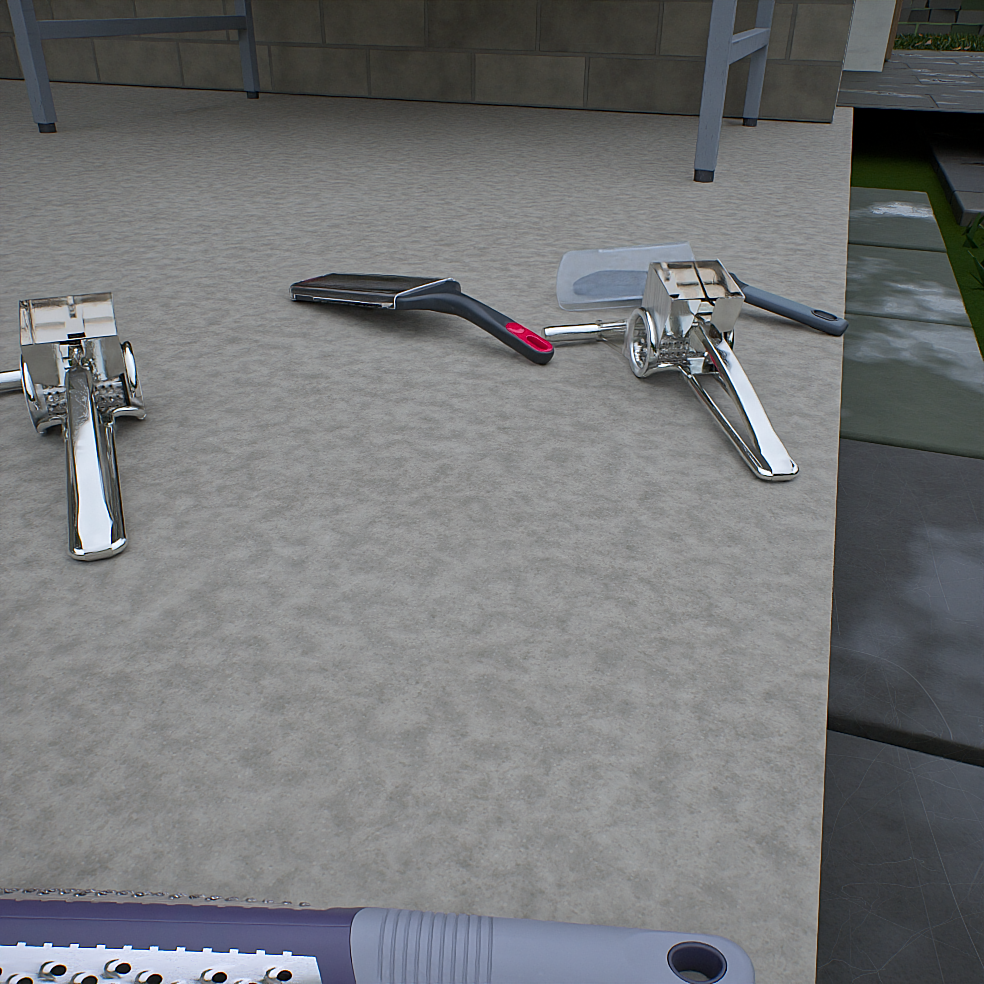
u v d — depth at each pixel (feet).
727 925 1.013
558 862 1.084
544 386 2.396
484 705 1.321
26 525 1.744
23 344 1.911
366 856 1.088
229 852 1.090
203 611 1.511
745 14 7.313
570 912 1.025
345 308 2.961
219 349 2.609
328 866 1.074
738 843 1.111
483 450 2.056
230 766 1.210
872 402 3.346
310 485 1.900
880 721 1.877
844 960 1.414
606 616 1.513
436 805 1.157
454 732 1.272
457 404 2.284
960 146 9.267
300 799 1.163
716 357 2.155
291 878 1.059
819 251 3.710
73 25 6.413
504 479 1.935
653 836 1.119
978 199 6.755
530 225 4.055
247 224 3.999
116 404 2.092
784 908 1.033
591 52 7.837
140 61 9.343
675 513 1.818
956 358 3.769
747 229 4.043
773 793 1.182
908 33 37.097
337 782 1.189
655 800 1.169
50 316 2.045
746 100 7.152
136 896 0.962
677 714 1.309
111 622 1.481
